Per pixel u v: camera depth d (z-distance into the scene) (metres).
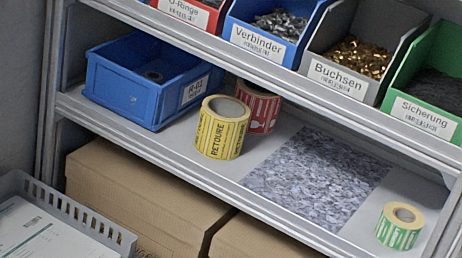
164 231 1.712
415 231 1.447
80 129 1.916
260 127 1.697
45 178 1.771
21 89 1.630
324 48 1.420
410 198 1.636
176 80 1.587
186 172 1.552
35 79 1.657
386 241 1.468
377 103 1.347
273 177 1.583
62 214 1.688
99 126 1.619
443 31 1.424
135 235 1.604
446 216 1.295
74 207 1.660
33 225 1.641
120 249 1.642
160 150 1.562
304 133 1.761
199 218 1.677
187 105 1.705
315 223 1.484
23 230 1.621
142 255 1.783
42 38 1.613
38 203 1.710
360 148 1.764
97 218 1.639
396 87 1.329
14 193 1.723
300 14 1.555
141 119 1.614
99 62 1.598
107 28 1.813
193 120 1.701
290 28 1.477
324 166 1.663
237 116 1.612
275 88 1.360
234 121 1.537
